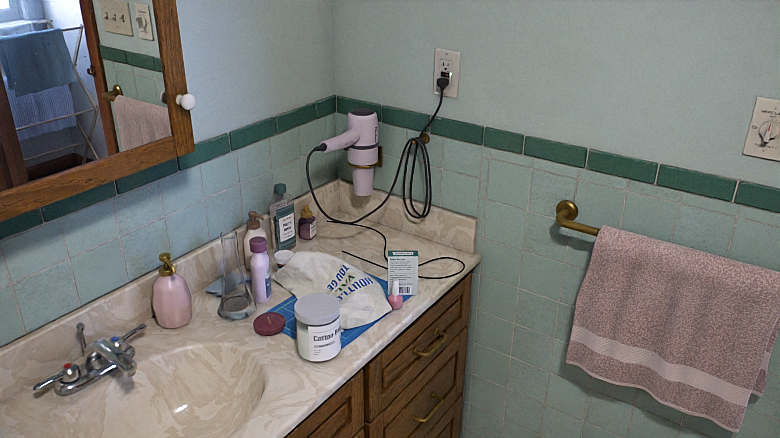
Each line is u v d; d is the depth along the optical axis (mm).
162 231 1422
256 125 1572
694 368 1386
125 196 1321
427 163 1655
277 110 1637
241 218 1619
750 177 1280
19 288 1183
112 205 1302
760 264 1321
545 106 1469
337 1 1690
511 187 1587
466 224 1687
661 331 1402
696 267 1303
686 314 1342
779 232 1279
